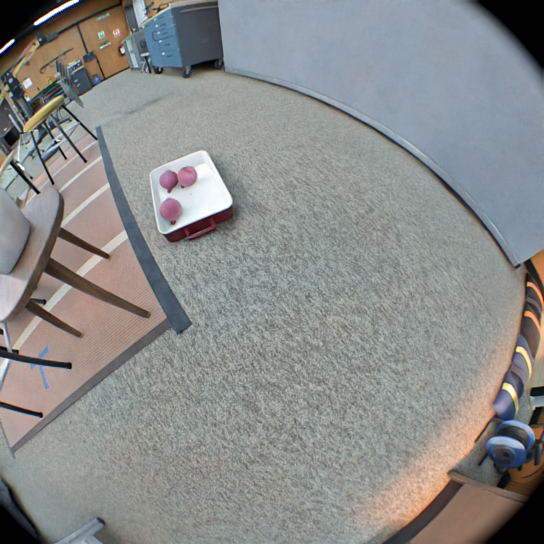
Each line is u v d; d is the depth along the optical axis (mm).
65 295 551
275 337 511
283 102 1033
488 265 578
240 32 877
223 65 1523
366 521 263
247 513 310
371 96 741
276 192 696
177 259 600
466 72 262
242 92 1130
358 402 436
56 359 457
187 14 763
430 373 446
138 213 681
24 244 204
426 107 552
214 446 399
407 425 393
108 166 828
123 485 314
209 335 514
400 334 499
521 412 280
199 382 467
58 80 1036
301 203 675
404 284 557
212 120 941
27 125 428
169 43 1065
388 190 713
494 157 410
